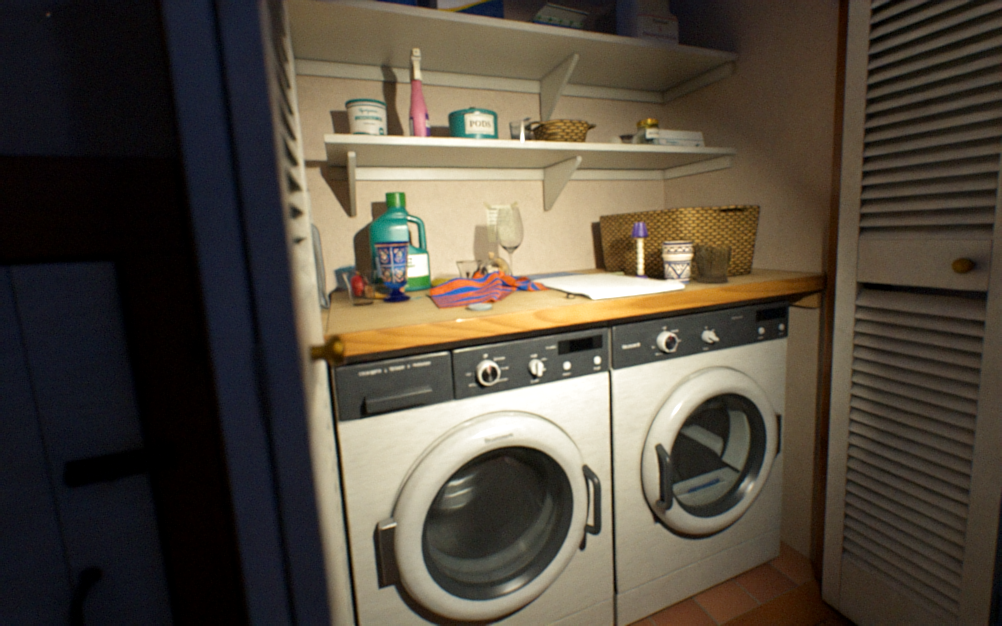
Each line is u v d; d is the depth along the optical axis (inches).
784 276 46.67
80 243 19.13
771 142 52.47
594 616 42.86
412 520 32.77
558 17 48.29
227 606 22.96
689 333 43.48
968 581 35.12
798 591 48.43
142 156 20.34
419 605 35.69
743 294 42.31
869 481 41.57
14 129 18.63
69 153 19.37
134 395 20.55
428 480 33.01
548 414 38.46
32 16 18.49
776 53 50.86
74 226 19.00
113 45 19.56
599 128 64.82
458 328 31.81
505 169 59.06
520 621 39.56
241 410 13.16
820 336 49.19
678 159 59.27
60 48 18.92
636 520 43.55
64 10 18.84
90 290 19.54
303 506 14.11
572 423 39.51
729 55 54.73
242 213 13.35
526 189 61.42
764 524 51.02
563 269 64.94
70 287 19.27
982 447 33.57
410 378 33.35
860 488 42.45
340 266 53.27
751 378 46.31
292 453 13.82
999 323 32.05
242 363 13.04
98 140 19.70
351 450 32.38
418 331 30.72
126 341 20.26
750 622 44.98
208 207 12.33
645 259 52.17
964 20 32.33
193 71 11.89
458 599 35.16
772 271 51.68
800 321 51.20
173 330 20.86
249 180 12.64
